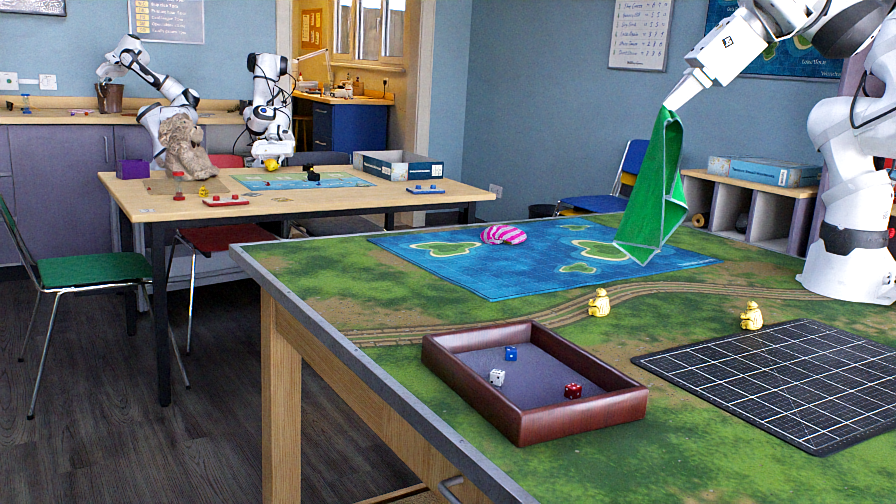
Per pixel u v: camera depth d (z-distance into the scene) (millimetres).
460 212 5891
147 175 3034
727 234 3308
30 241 3854
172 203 2590
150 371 2941
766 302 1361
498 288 1342
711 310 1297
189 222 2540
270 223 4817
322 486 2232
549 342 1031
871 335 1216
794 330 1211
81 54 4216
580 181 4641
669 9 3899
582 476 748
